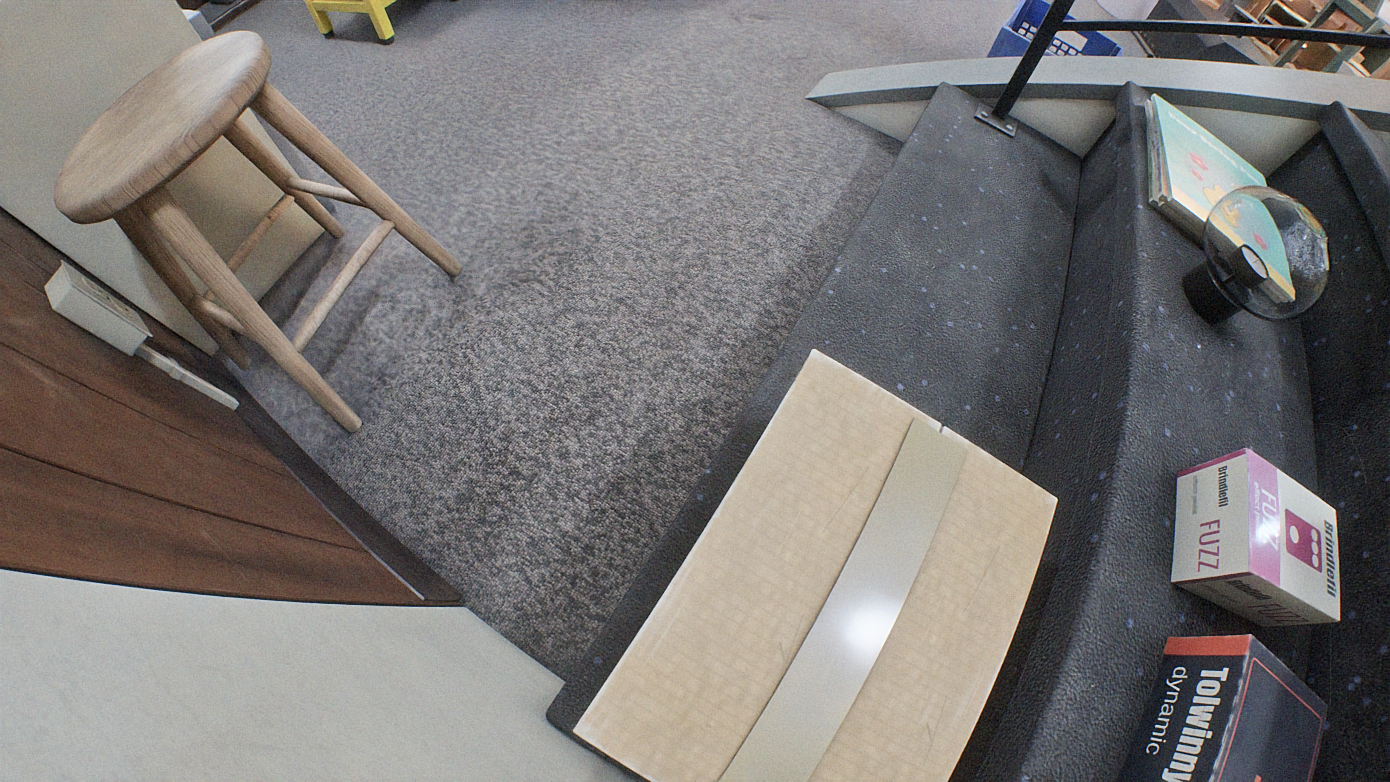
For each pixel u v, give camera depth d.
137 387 0.336
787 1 1.165
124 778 0.084
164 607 0.166
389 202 0.588
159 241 0.440
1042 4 0.883
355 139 0.911
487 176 0.852
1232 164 0.432
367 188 0.546
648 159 0.870
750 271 0.776
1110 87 0.575
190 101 0.312
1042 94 0.663
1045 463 0.446
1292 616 0.214
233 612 0.211
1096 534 0.287
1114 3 1.440
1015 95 0.659
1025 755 0.233
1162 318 0.354
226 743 0.132
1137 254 0.386
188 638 0.163
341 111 0.958
